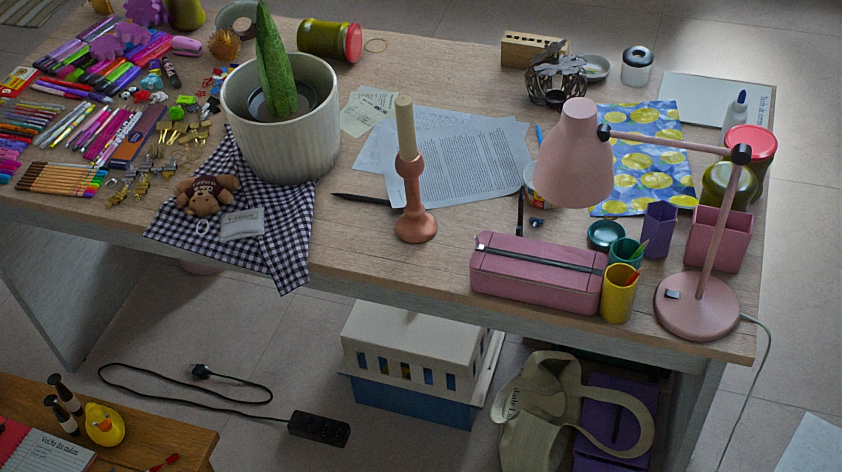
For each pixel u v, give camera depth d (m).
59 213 1.582
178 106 1.752
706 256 1.239
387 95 1.734
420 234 1.451
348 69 1.804
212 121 1.713
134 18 1.928
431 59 1.810
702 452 1.967
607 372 2.127
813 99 2.781
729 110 1.500
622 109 1.661
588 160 1.125
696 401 1.430
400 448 2.019
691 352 1.300
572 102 1.116
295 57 1.565
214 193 1.525
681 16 3.138
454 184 1.548
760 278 1.364
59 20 3.366
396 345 1.859
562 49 1.705
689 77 1.708
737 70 2.906
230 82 1.527
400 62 1.810
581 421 1.865
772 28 3.055
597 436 1.838
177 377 2.192
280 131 1.440
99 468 1.535
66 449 1.552
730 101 1.651
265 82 1.462
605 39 3.070
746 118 1.485
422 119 1.678
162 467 1.529
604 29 3.111
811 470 1.011
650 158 1.564
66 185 1.599
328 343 2.237
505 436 1.891
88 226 1.675
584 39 3.077
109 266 2.263
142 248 1.673
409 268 1.421
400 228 1.462
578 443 1.830
